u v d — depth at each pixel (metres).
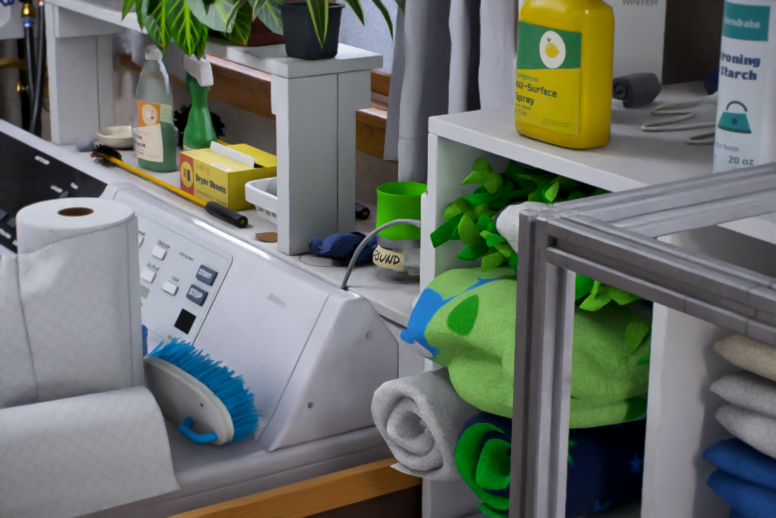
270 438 2.035
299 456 2.048
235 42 2.523
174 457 2.007
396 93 2.634
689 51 2.174
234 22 2.532
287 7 2.512
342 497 1.999
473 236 1.865
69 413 1.901
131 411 1.926
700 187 0.796
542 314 0.753
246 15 2.528
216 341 2.203
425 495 2.058
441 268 1.968
